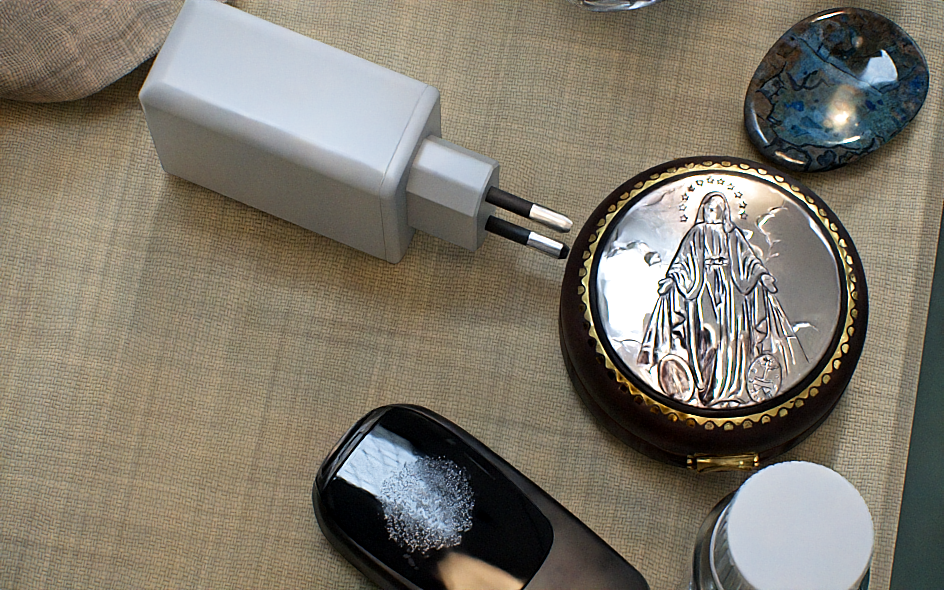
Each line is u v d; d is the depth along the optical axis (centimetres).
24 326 55.3
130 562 53.7
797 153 55.7
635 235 52.7
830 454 54.4
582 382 53.2
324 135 51.2
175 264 55.7
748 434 51.8
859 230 55.9
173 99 51.5
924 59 56.5
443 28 57.4
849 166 56.4
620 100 56.9
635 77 57.1
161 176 56.3
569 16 57.5
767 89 56.2
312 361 55.0
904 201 56.1
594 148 56.5
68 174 56.4
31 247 55.8
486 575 52.0
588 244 52.9
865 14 56.8
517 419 54.6
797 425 52.1
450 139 56.6
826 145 55.8
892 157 56.5
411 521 52.4
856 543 45.6
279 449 54.4
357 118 51.3
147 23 56.1
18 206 56.1
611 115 56.8
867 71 56.4
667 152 56.5
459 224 52.9
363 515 52.5
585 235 53.1
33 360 55.0
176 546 53.8
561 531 52.4
